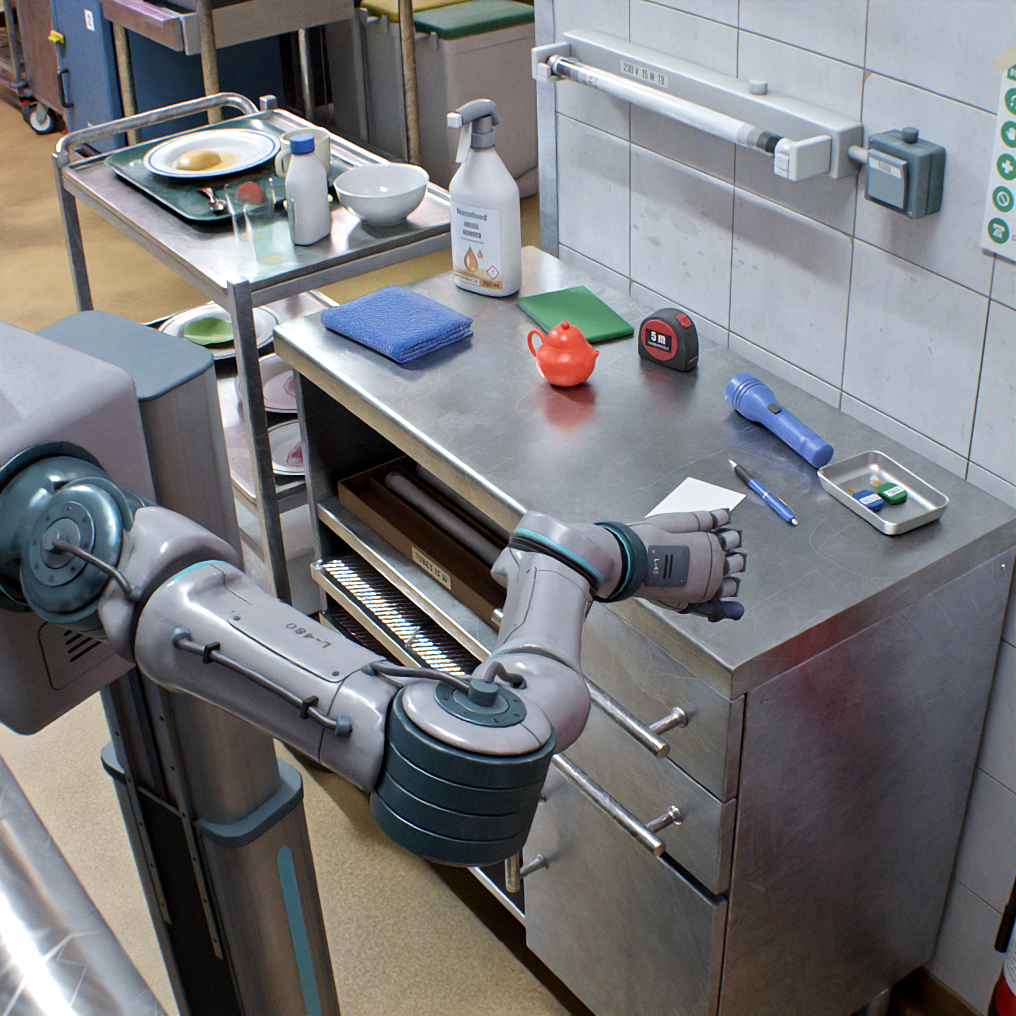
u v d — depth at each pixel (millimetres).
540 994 2166
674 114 1741
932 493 1606
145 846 1496
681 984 1710
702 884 1615
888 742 1642
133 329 1235
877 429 1780
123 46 4312
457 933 2269
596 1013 1937
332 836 2448
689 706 1489
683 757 1532
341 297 4142
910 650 1581
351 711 856
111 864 2396
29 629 1056
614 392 1838
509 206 1998
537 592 1058
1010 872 1842
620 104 1959
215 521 1241
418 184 2273
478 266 2051
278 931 1478
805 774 1566
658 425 1770
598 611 1571
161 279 4295
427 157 4594
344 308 2004
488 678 853
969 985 1986
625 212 2036
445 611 1950
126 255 4456
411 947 2247
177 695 1314
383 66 4610
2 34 5629
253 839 1394
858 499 1609
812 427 1759
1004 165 1475
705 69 1784
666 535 1256
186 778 1380
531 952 2234
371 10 4531
